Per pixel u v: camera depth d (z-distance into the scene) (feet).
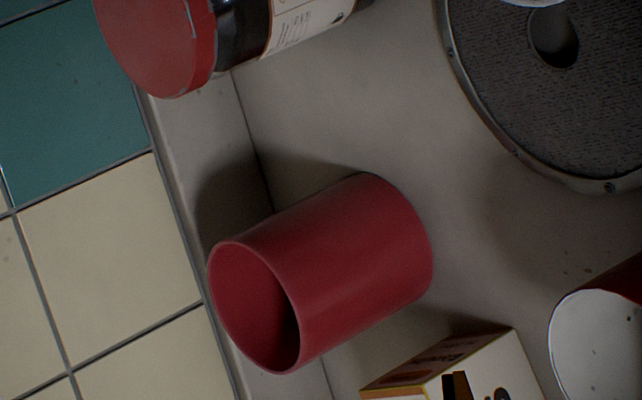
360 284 2.926
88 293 3.171
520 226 2.800
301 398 3.440
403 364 3.015
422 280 3.029
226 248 3.012
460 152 2.845
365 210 2.976
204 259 3.287
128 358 3.228
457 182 2.884
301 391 3.439
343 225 2.944
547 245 2.766
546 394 2.927
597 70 2.453
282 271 2.857
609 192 2.553
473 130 2.796
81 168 3.146
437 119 2.858
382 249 2.954
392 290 2.980
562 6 2.454
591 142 2.535
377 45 2.905
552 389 2.909
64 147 3.123
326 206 2.978
